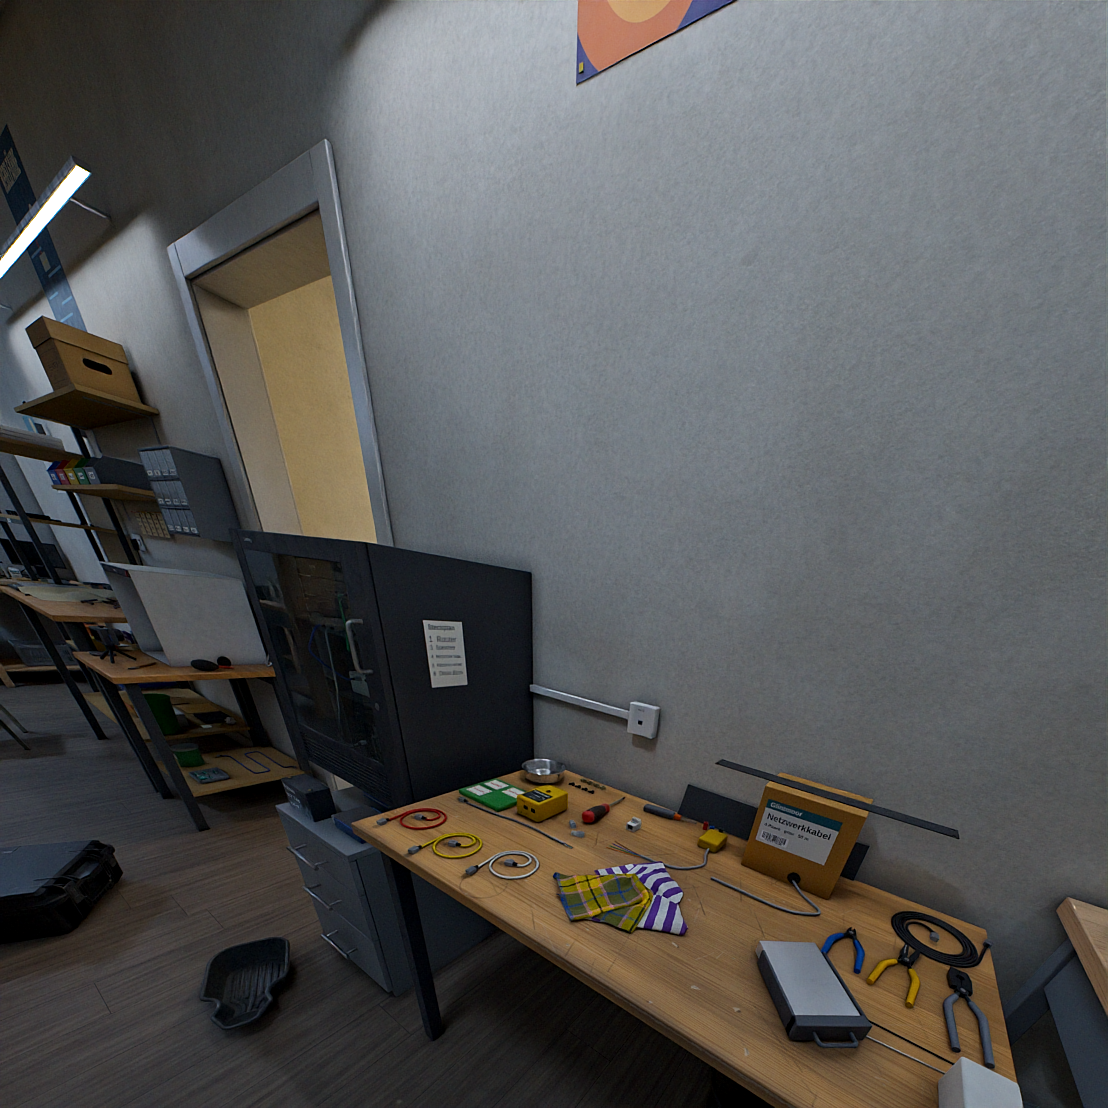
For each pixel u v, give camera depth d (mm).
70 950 1419
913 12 516
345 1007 1362
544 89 733
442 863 811
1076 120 486
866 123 565
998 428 605
